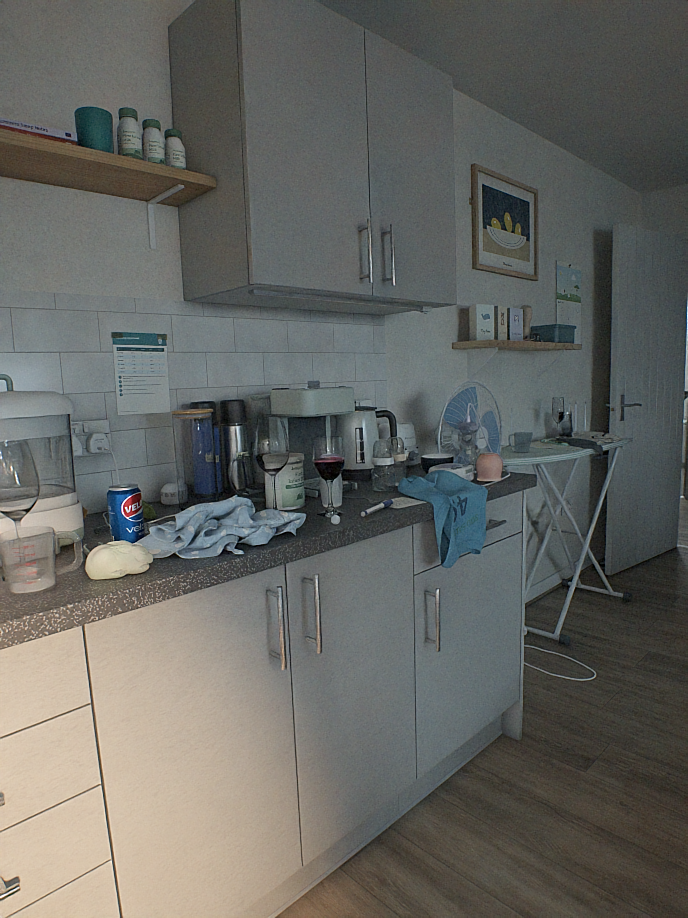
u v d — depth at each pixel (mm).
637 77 2261
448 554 1418
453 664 1606
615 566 3449
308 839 1264
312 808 1265
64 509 1124
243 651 1102
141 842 980
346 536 1218
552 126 2726
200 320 1619
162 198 1452
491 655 1746
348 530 1221
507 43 2013
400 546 1404
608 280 3524
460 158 2402
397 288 1697
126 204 1457
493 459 1659
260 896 1178
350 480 1792
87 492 1438
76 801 896
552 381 3106
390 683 1419
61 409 1107
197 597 1024
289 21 1358
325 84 1450
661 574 3427
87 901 918
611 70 2206
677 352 3668
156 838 1000
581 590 3237
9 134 1086
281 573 1153
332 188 1494
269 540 1142
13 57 1248
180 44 1451
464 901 1319
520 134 2713
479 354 2492
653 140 2906
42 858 864
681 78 2267
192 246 1520
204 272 1494
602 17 1859
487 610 1708
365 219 1585
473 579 1641
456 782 1731
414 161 1707
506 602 1782
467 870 1407
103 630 909
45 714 855
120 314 1461
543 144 2868
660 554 3802
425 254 1774
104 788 930
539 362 2963
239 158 1330
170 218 1542
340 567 1267
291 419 1599
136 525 1114
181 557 1049
